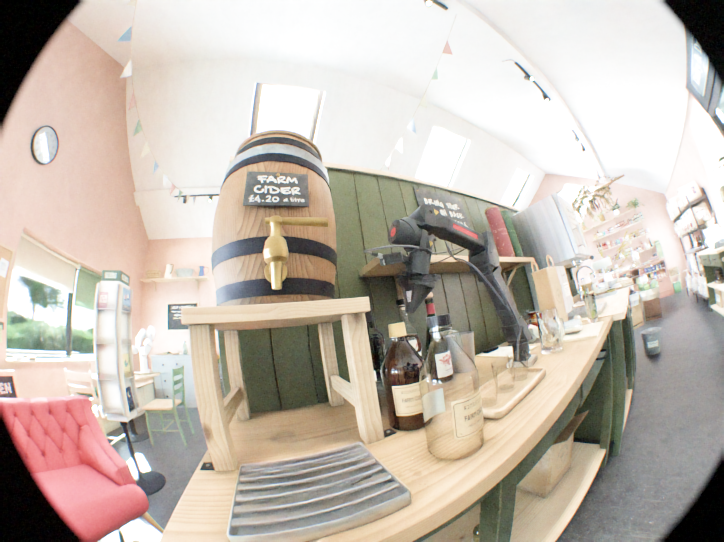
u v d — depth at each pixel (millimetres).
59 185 734
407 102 3330
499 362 702
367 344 398
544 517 359
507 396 393
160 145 2231
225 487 181
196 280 3297
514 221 1352
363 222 887
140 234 2754
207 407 251
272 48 1858
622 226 3703
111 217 1848
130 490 291
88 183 1224
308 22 1433
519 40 1204
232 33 1365
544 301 945
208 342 285
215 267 390
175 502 554
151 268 2849
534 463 268
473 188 5283
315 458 264
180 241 3401
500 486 215
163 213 2954
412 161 4240
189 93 1962
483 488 177
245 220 373
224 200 396
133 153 2029
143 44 861
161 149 2280
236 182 399
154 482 628
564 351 551
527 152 4595
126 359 894
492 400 399
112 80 950
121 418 662
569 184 5108
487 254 599
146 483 573
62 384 647
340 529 129
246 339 589
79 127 768
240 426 416
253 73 2205
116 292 881
